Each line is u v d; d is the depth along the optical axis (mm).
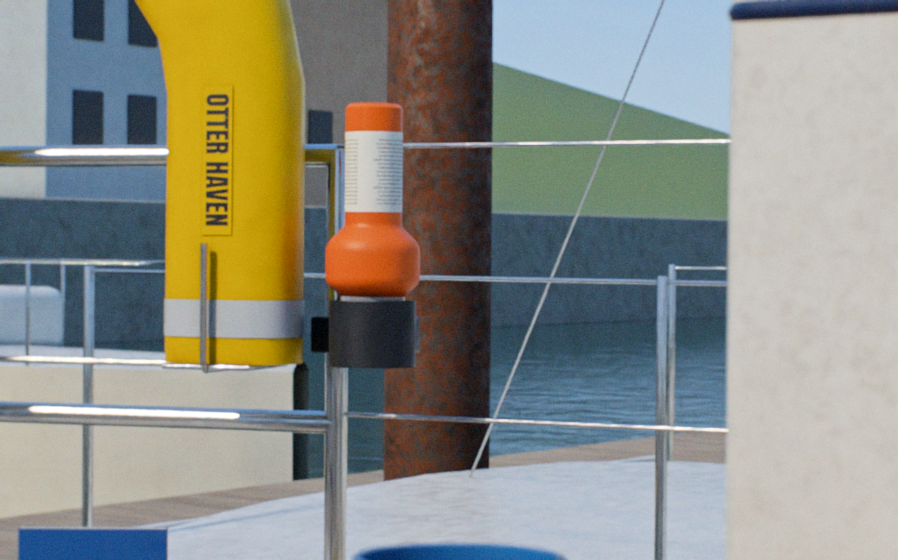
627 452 13822
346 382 2609
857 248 916
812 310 927
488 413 8748
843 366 920
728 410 952
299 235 2522
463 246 8609
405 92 8626
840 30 920
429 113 8587
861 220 915
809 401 928
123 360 2651
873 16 912
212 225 2499
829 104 923
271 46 2496
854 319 917
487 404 8737
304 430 2617
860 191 915
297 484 11798
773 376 937
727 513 953
